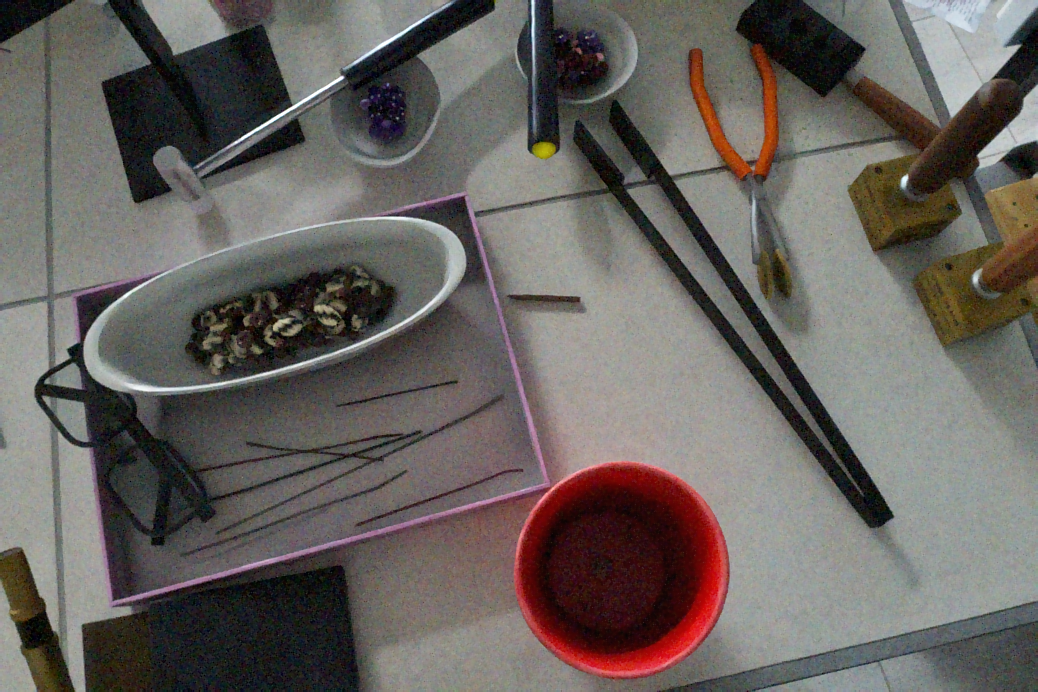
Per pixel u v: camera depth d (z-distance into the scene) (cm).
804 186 55.7
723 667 46.8
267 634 45.6
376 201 55.8
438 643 47.3
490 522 49.4
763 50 57.8
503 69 58.7
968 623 47.3
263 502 49.6
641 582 47.5
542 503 40.2
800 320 52.9
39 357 52.8
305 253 52.1
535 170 56.3
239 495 49.7
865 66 58.5
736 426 50.9
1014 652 116.2
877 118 57.3
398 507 49.4
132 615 47.2
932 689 114.9
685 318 53.0
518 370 49.5
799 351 52.3
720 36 59.4
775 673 46.6
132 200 56.0
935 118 57.2
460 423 50.9
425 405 51.2
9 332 53.3
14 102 58.6
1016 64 104.0
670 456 50.4
